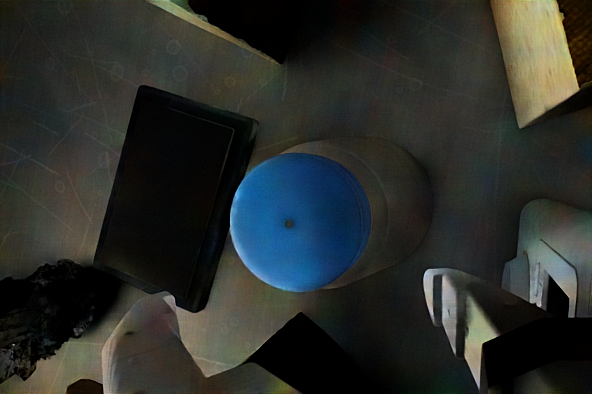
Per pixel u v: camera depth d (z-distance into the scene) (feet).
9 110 1.012
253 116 0.863
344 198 0.462
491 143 0.756
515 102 0.718
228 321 0.893
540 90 0.561
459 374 0.784
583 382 0.218
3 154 1.021
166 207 0.863
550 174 0.735
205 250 0.856
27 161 1.005
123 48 0.931
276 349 0.689
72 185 0.976
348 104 0.816
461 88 0.765
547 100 0.538
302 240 0.470
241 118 0.829
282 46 0.801
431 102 0.778
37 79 0.989
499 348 0.251
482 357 0.258
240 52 0.865
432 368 0.795
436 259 0.786
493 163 0.757
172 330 0.300
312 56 0.829
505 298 0.304
